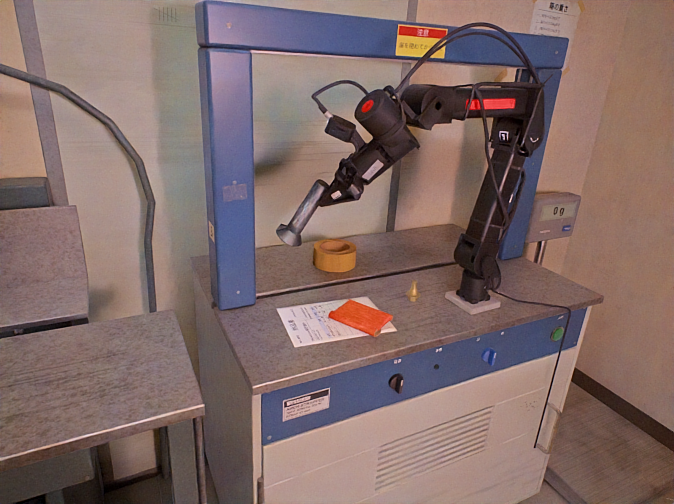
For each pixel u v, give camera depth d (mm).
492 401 1096
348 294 1053
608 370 1862
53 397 626
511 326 994
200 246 1236
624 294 1764
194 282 1212
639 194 1670
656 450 1572
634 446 1583
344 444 917
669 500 1487
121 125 1052
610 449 1564
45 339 747
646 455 1549
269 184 1262
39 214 884
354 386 873
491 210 936
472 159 1554
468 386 1033
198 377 1377
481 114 827
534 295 1100
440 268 1218
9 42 917
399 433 982
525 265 1268
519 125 892
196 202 1190
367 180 805
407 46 926
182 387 657
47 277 929
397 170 1432
